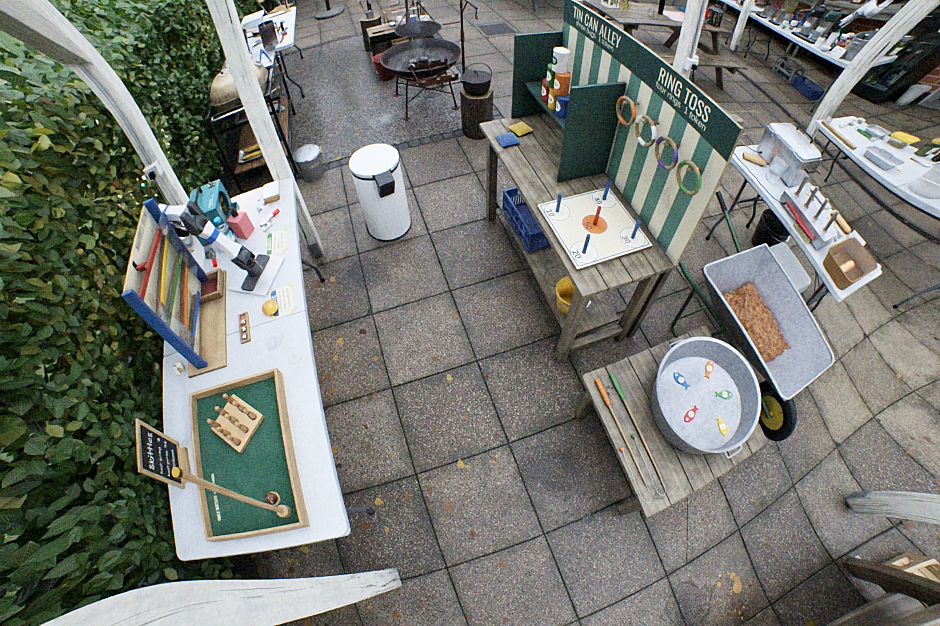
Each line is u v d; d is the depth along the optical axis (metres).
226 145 3.633
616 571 1.759
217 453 1.359
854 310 2.517
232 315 1.705
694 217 1.557
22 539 1.006
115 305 1.404
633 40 1.487
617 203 1.972
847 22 3.756
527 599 1.709
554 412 2.226
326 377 2.343
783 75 4.768
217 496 1.269
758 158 2.223
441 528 1.911
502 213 2.765
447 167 3.279
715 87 4.230
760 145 2.264
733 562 1.697
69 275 1.137
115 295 1.383
